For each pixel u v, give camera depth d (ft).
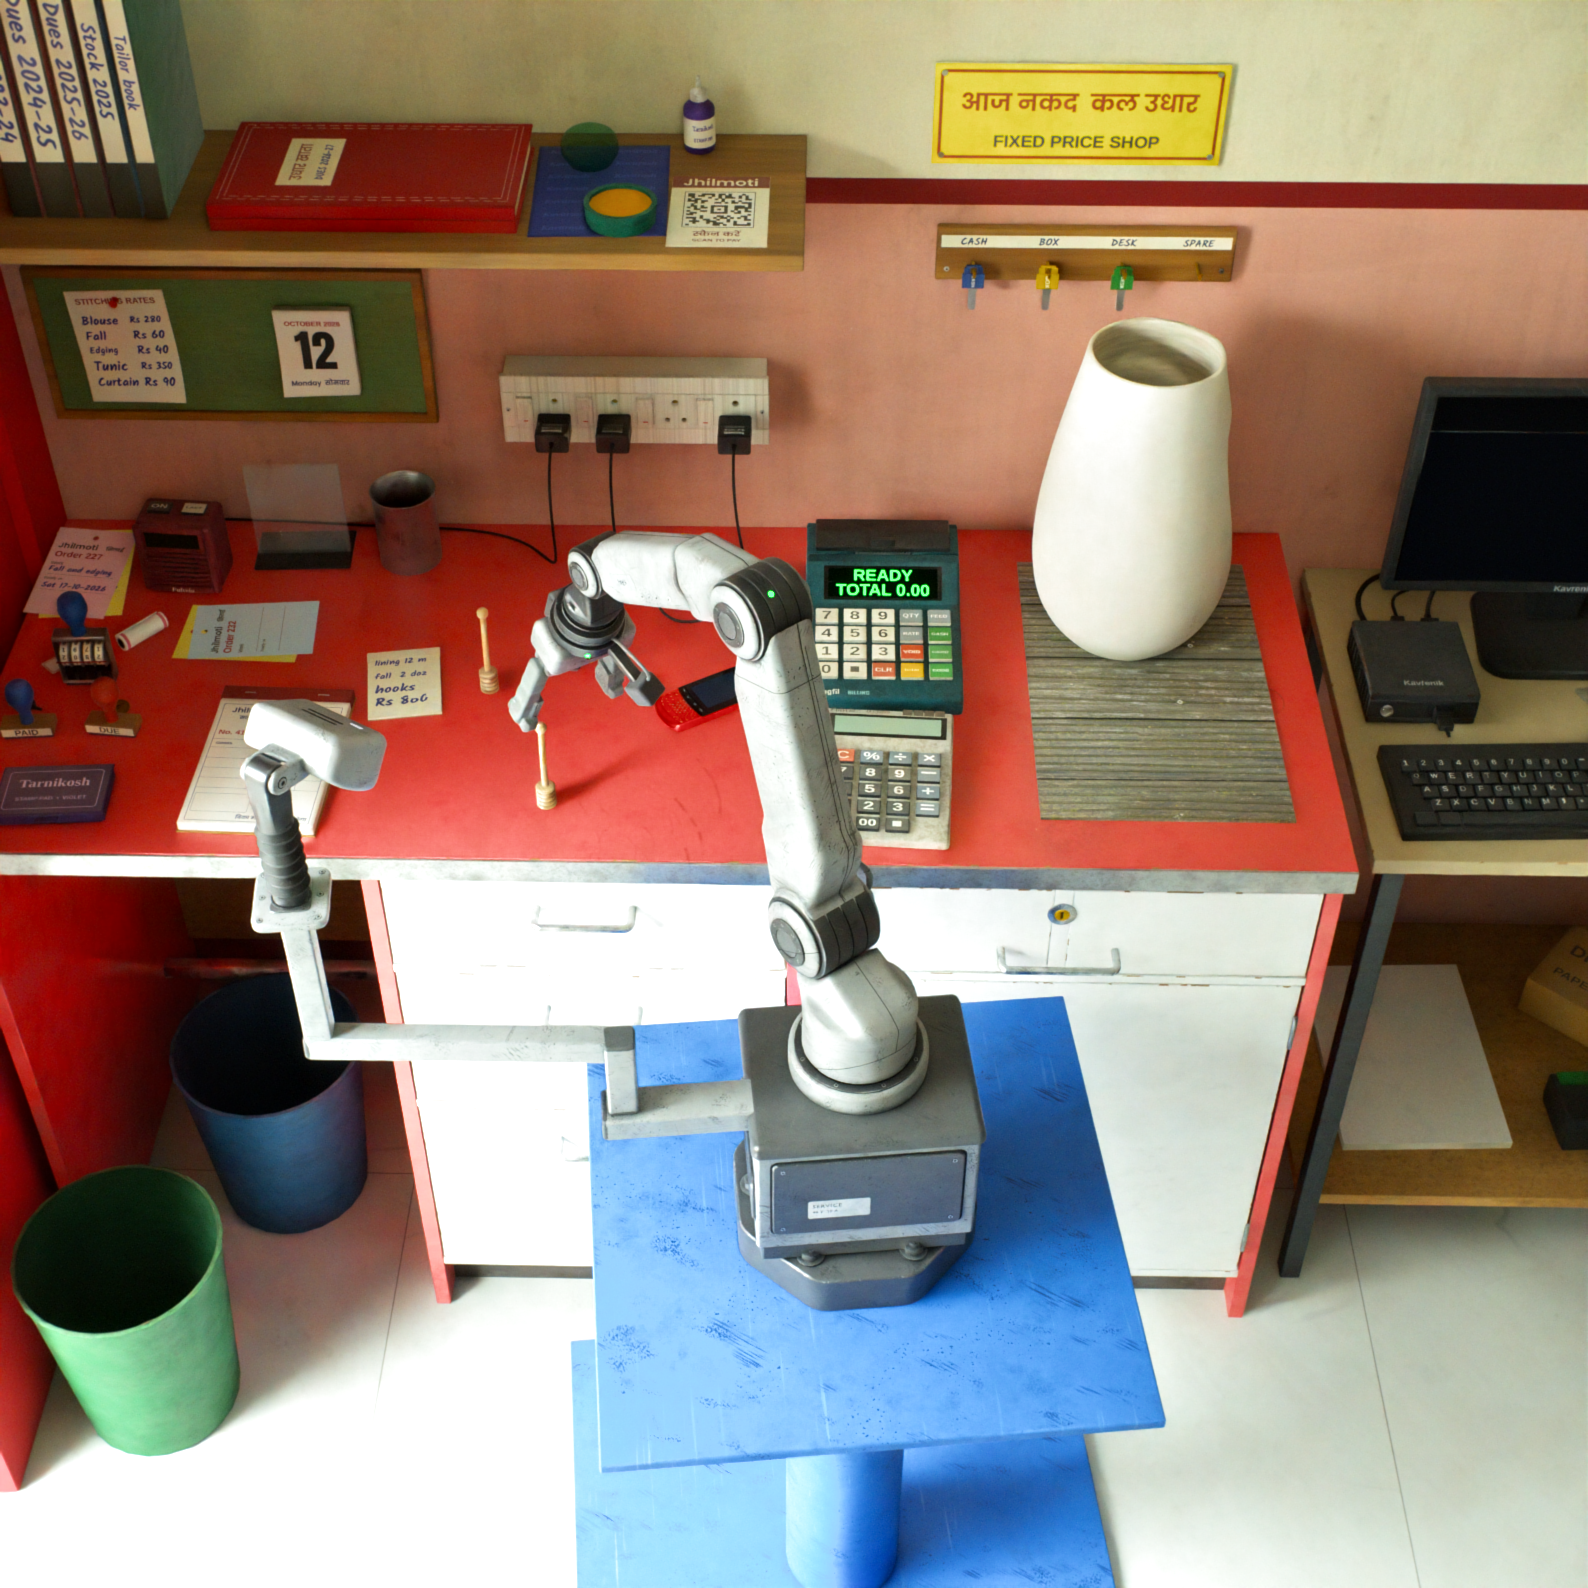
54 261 7.122
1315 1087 9.395
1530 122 7.568
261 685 8.067
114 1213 8.701
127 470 8.659
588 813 7.575
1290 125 7.594
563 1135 8.479
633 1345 6.624
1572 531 8.107
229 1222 9.544
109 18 6.777
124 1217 8.730
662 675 8.102
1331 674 8.352
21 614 8.514
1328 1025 9.593
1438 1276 9.330
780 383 8.328
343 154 7.353
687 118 7.464
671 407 8.221
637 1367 6.570
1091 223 7.857
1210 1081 8.183
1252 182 7.738
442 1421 8.845
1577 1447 8.750
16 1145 8.536
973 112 7.567
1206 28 7.371
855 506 8.697
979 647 8.214
